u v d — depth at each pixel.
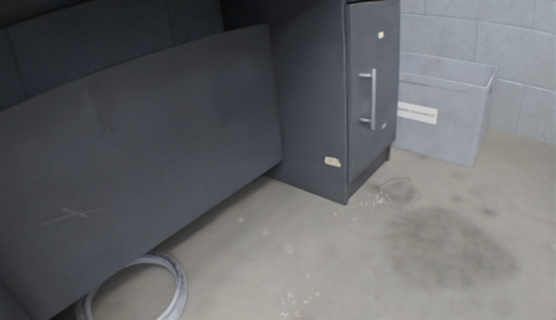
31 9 0.407
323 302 0.711
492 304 0.626
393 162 1.201
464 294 0.667
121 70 0.590
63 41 0.728
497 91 1.285
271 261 0.839
